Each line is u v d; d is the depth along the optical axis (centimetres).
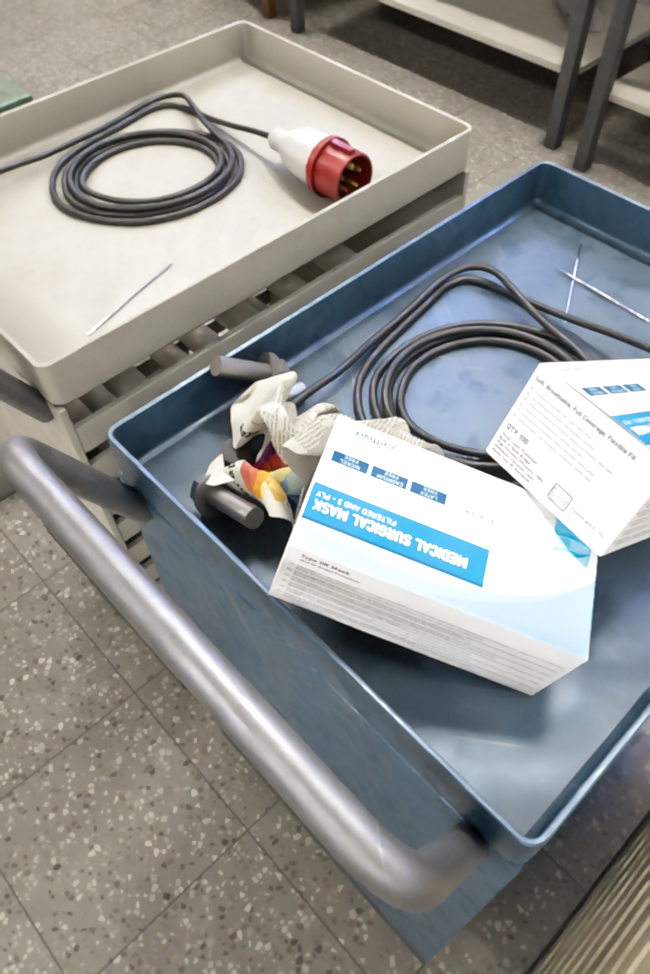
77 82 257.4
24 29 284.0
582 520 44.3
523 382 63.9
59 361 60.0
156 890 107.5
